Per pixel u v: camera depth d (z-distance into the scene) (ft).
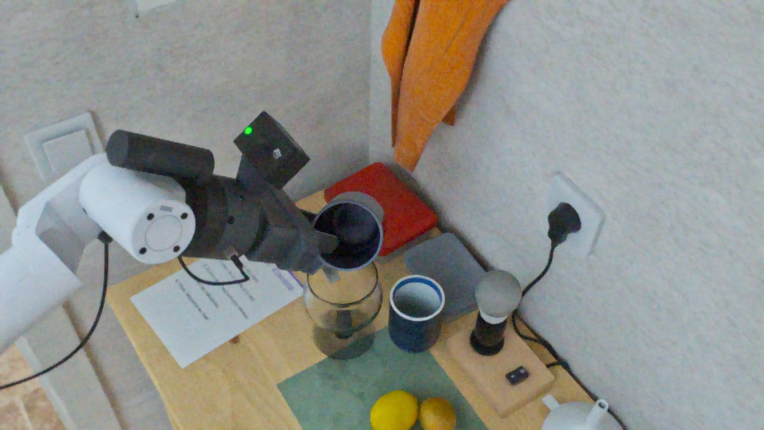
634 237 3.066
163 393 3.704
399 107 3.546
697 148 2.621
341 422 3.640
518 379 3.667
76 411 4.819
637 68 2.688
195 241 2.653
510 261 3.923
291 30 3.810
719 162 2.572
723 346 2.927
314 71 4.074
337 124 4.447
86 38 3.256
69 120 3.438
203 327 3.914
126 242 2.414
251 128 2.773
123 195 2.456
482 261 4.166
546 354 3.890
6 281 2.370
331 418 3.651
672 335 3.135
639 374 3.431
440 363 3.839
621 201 3.038
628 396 3.574
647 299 3.164
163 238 2.473
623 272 3.215
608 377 3.641
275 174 2.697
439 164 4.107
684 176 2.719
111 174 2.537
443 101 3.328
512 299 3.414
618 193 3.032
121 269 4.263
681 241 2.865
